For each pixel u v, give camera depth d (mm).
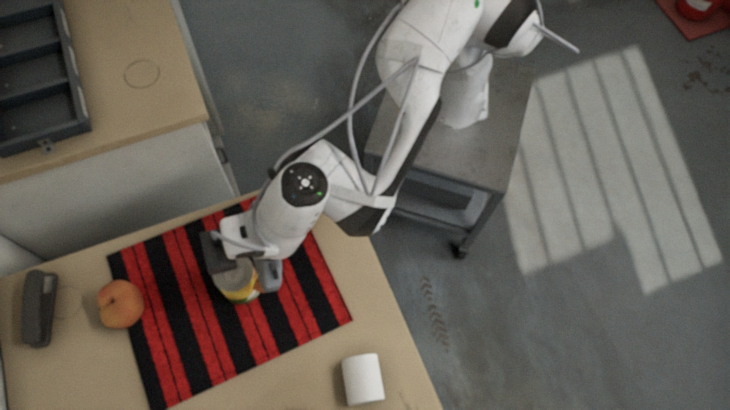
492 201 1444
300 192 724
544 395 1689
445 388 1692
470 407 1670
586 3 2385
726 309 1816
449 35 756
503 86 1511
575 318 1793
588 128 2109
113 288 983
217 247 843
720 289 1845
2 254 1149
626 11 2369
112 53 1108
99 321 1036
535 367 1724
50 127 992
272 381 996
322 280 1074
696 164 2050
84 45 1115
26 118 1034
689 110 2154
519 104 1486
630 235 1922
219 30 2281
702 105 2166
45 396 977
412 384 998
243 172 1999
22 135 1018
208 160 1224
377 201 789
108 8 1158
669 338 1771
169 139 1098
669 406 1682
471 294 1821
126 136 1026
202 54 2226
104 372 997
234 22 2301
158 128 1038
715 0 2219
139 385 988
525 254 1885
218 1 2349
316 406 979
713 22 2336
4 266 1139
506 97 1495
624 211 1962
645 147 2078
